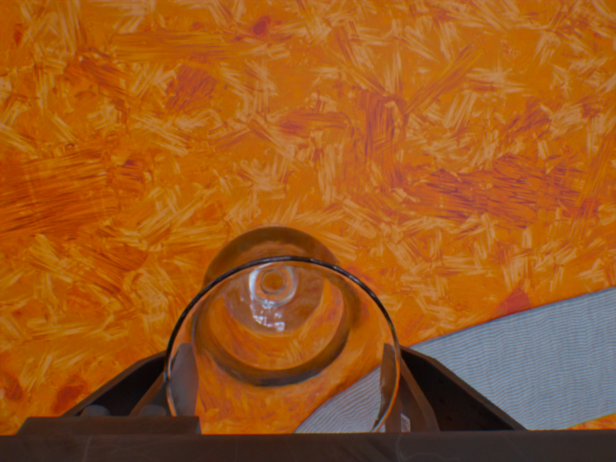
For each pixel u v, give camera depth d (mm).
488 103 234
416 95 228
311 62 219
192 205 219
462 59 229
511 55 233
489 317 247
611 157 247
